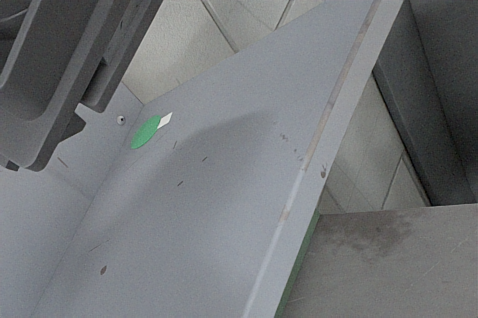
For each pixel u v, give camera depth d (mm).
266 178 140
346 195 536
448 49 578
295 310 361
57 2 69
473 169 739
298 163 131
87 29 81
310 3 442
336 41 149
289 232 126
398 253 316
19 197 244
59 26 74
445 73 607
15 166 126
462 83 611
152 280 164
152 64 320
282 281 126
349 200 542
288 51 172
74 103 89
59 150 257
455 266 283
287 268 127
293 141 139
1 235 239
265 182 139
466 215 295
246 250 129
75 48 82
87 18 80
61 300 228
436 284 285
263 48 191
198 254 149
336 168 513
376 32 146
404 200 650
